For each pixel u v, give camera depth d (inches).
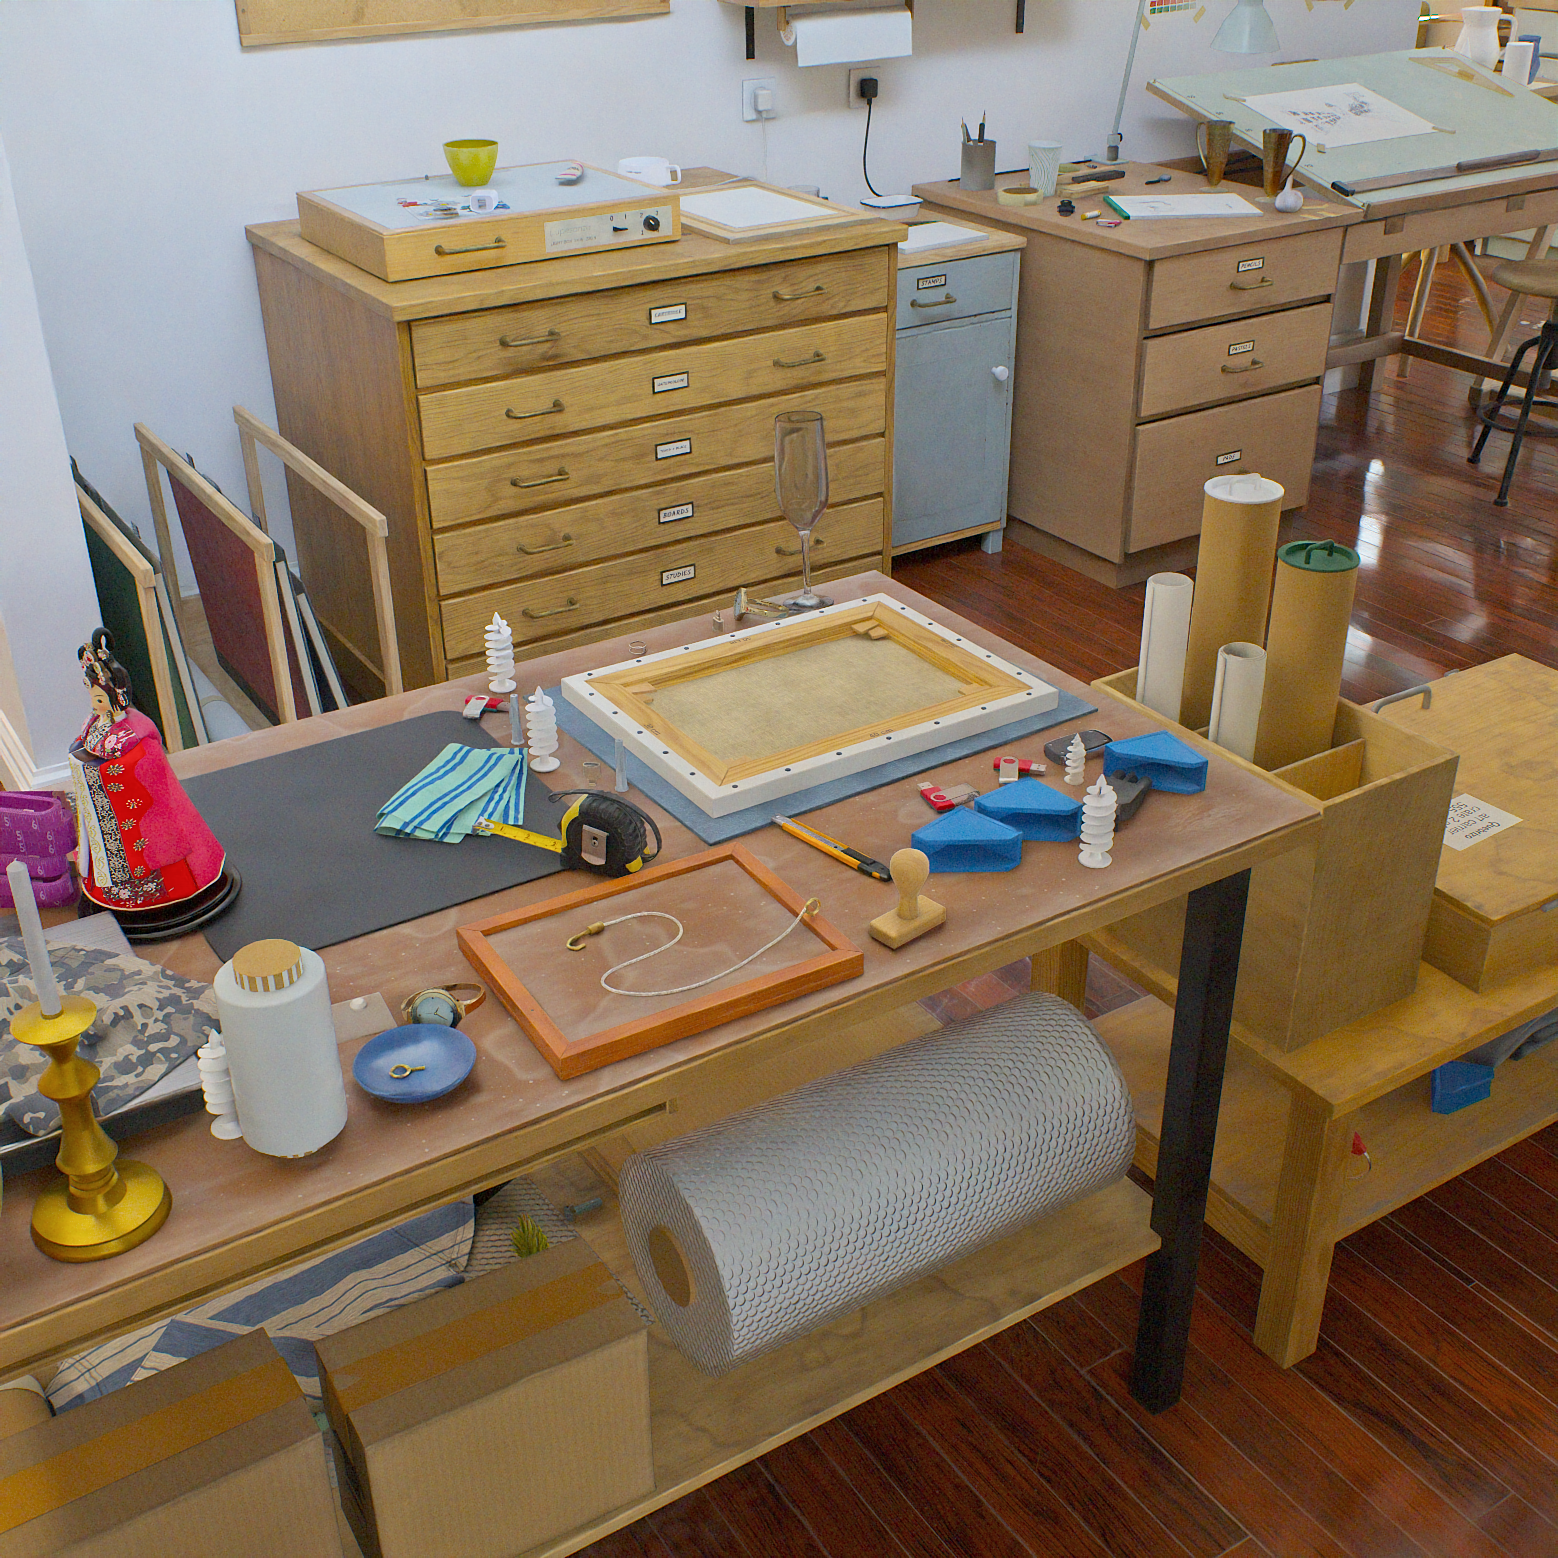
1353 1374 80.55
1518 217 166.61
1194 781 66.07
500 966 55.33
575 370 123.40
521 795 65.97
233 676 139.20
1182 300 147.72
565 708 72.19
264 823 64.52
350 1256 73.81
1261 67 178.79
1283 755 76.73
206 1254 45.96
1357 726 77.02
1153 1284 75.91
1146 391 149.65
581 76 146.23
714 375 129.51
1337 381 208.73
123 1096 48.90
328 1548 56.51
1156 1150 85.21
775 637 76.11
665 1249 67.16
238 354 140.33
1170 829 63.59
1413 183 160.27
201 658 143.50
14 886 41.98
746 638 76.03
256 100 133.56
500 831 62.67
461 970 56.55
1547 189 168.01
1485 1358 81.27
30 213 128.41
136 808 56.75
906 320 150.40
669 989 54.53
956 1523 73.93
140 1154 49.09
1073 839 63.07
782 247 127.56
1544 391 190.17
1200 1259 86.92
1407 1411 78.69
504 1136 49.82
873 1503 74.84
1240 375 154.86
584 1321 60.21
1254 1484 75.44
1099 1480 75.70
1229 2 179.03
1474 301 244.29
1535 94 183.13
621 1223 75.65
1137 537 156.03
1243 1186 81.84
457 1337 59.63
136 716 56.85
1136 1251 73.93
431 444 119.87
